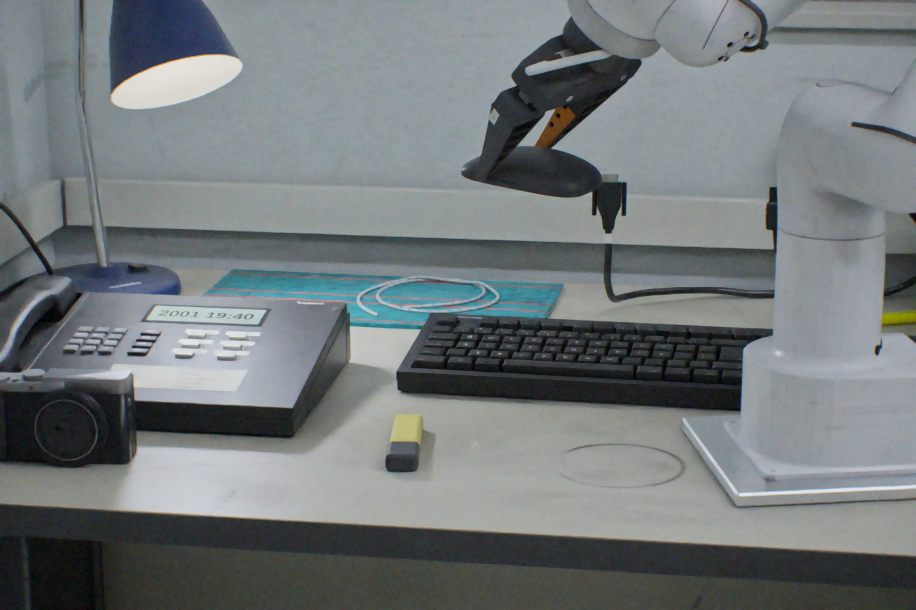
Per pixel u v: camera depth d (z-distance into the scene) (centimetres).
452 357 172.4
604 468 153.1
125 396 152.8
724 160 206.7
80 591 203.9
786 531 140.5
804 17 200.4
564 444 158.5
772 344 152.1
